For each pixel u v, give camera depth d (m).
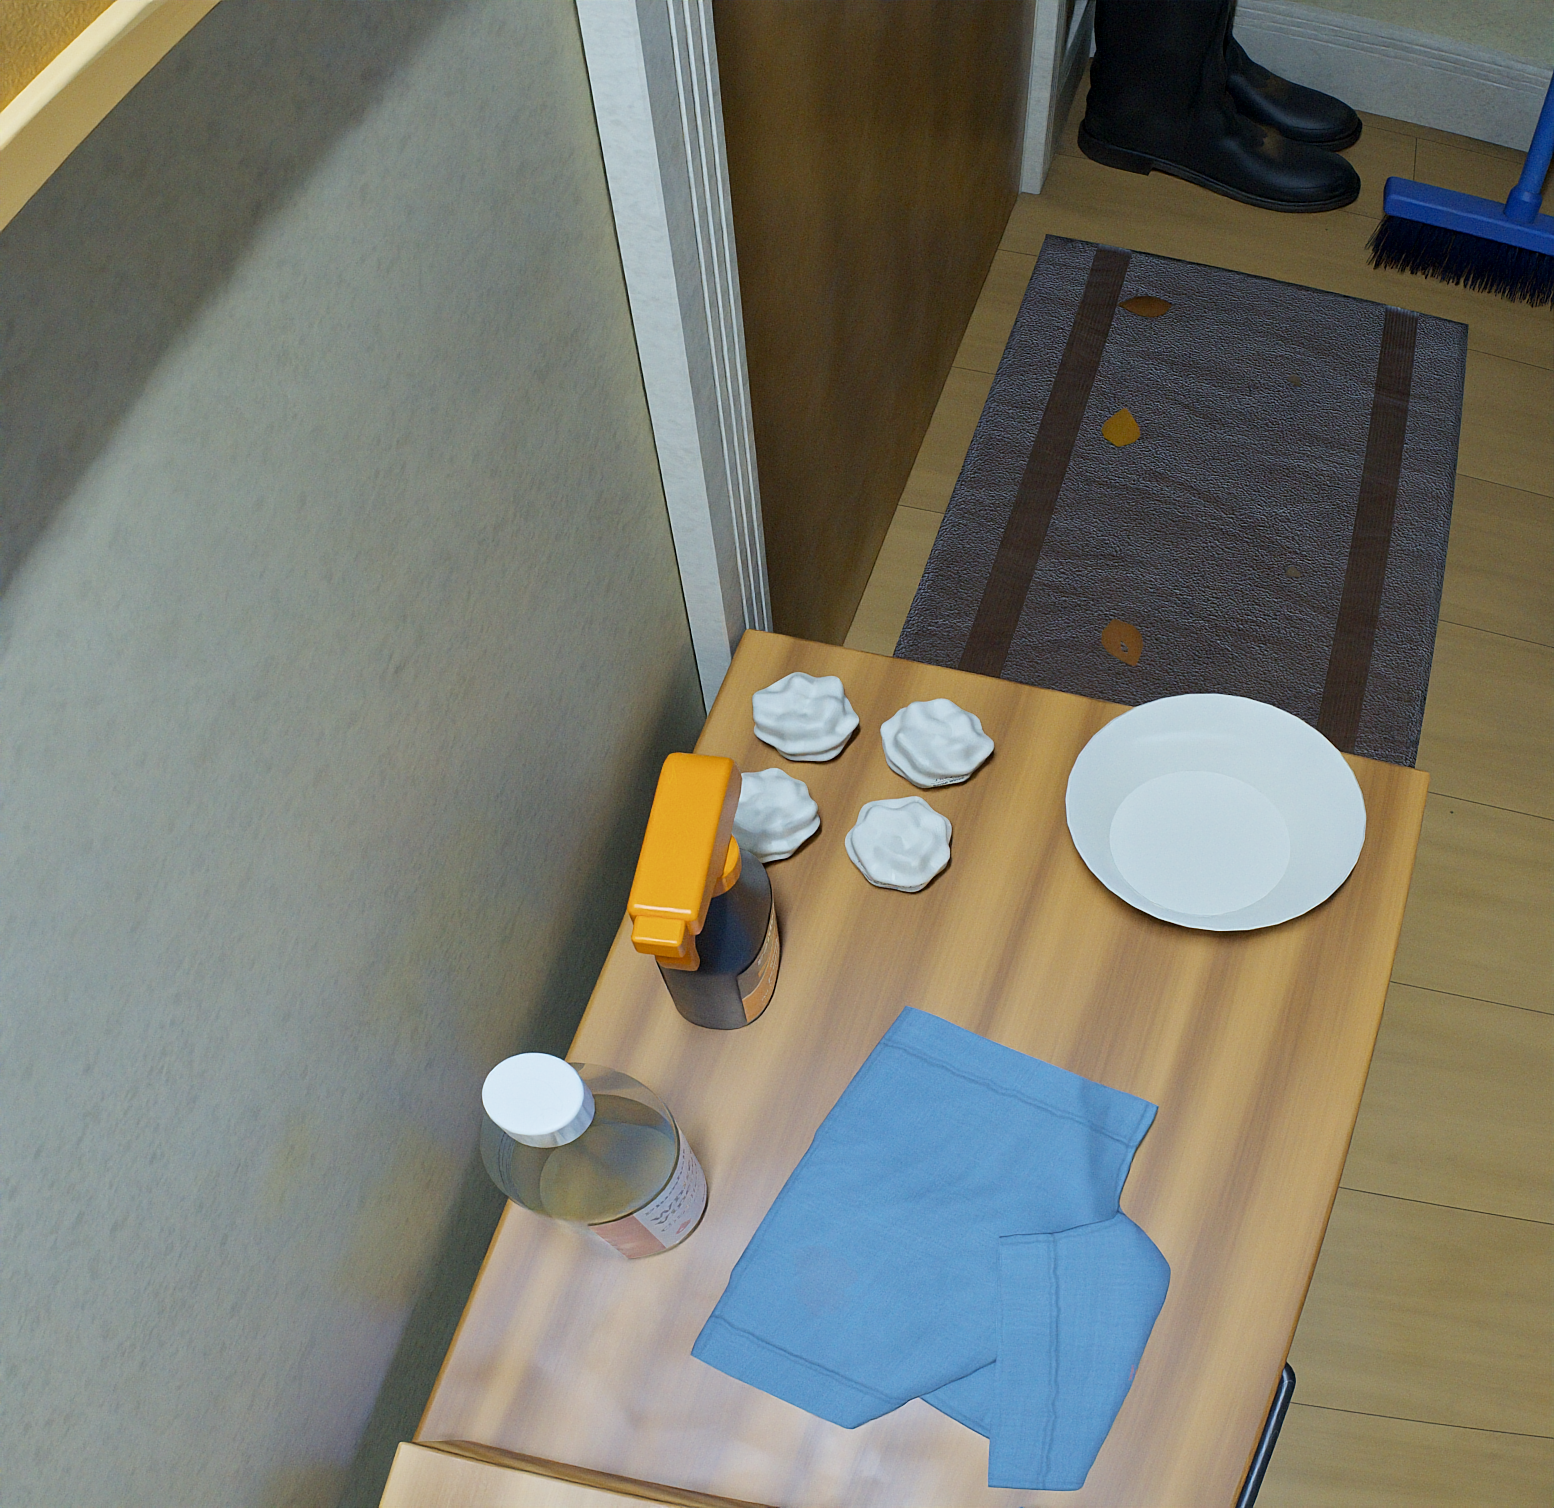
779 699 0.839
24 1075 0.371
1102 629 1.414
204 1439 0.530
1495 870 1.307
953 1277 0.730
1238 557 1.444
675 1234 0.720
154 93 0.298
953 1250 0.734
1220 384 1.536
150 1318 0.469
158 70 0.295
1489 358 1.557
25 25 0.237
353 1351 0.674
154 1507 0.496
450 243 0.461
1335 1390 1.121
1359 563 1.436
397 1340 0.735
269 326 0.382
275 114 0.345
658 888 0.601
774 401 0.912
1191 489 1.479
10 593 0.318
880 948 0.818
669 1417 0.715
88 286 0.306
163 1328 0.480
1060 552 1.450
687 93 0.547
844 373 1.074
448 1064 0.702
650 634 0.816
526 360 0.550
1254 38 1.685
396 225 0.425
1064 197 1.669
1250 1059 0.784
